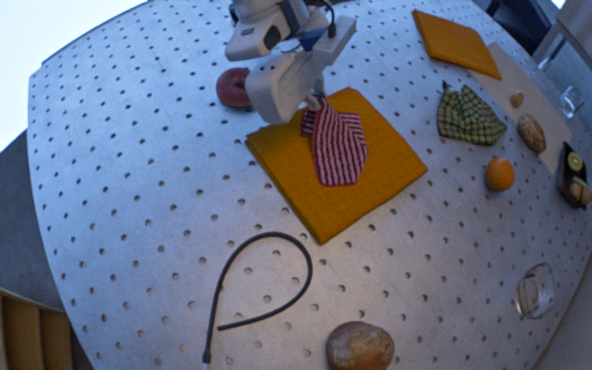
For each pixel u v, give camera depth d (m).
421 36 0.795
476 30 0.896
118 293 0.428
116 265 0.447
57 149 0.512
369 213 0.549
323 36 0.384
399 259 0.521
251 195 0.534
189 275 0.464
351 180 0.548
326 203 0.531
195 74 0.631
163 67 0.631
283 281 0.482
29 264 1.024
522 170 0.652
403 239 0.537
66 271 0.420
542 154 0.692
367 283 0.497
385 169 0.575
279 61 0.410
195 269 0.469
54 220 0.452
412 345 0.459
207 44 0.674
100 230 0.466
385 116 0.646
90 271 0.432
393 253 0.524
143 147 0.543
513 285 0.523
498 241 0.561
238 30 0.389
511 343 0.469
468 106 0.679
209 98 0.607
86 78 0.597
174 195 0.515
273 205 0.532
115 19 0.698
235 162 0.556
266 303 0.464
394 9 0.854
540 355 0.496
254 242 0.502
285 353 0.434
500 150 0.664
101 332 0.392
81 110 0.559
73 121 0.545
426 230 0.550
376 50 0.737
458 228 0.560
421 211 0.565
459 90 0.726
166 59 0.642
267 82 0.398
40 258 1.056
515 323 0.488
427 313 0.485
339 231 0.514
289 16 0.370
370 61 0.714
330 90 0.655
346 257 0.511
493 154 0.654
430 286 0.506
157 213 0.497
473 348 0.462
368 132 0.604
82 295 0.411
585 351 0.338
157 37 0.672
